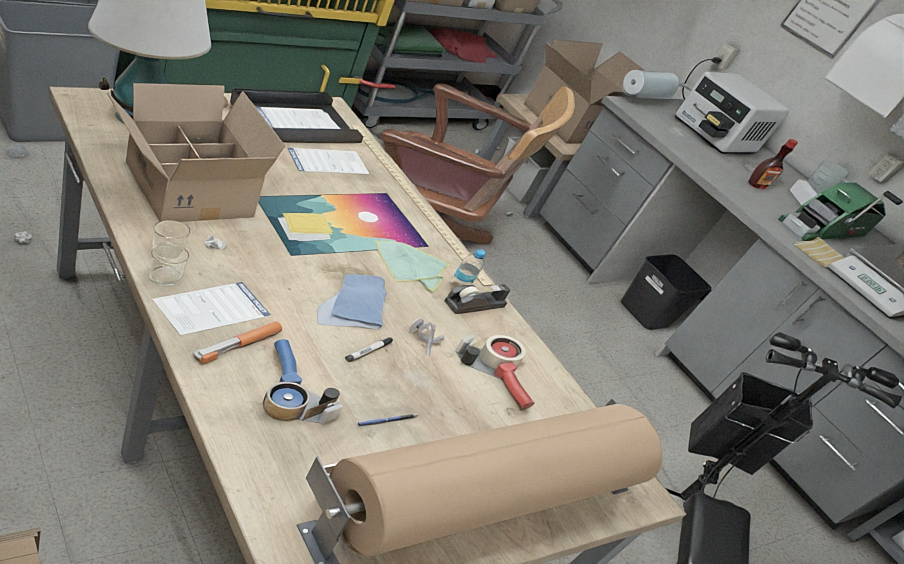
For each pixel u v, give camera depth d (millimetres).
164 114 2290
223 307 2013
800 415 2675
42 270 3111
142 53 2233
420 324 2127
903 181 3356
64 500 2427
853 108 3486
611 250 3924
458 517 1503
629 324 3908
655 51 4300
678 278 3934
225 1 3367
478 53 4720
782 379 3231
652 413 3462
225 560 2423
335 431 1815
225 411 1773
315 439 1783
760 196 3394
